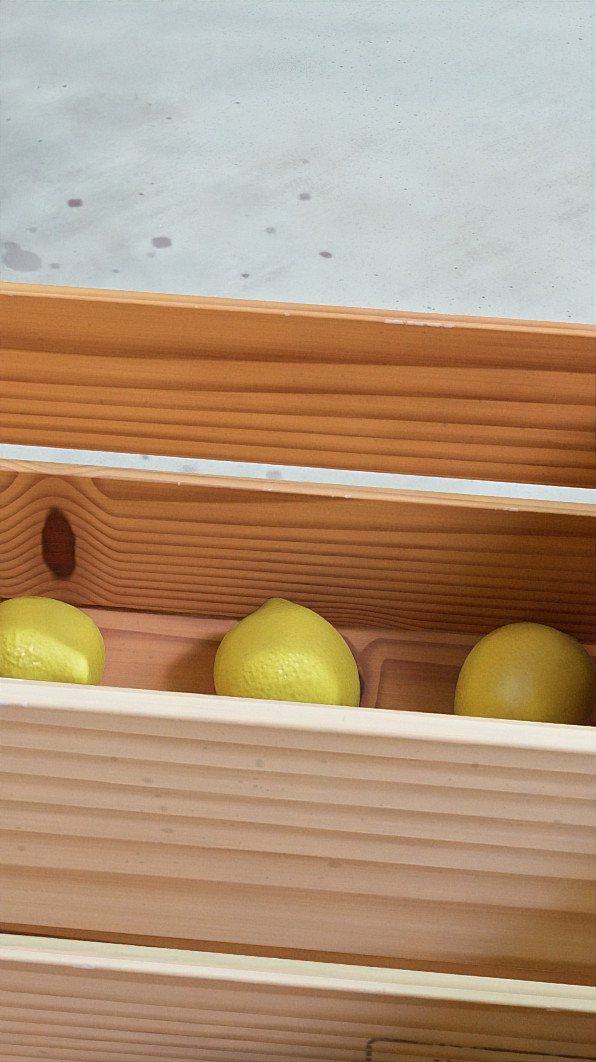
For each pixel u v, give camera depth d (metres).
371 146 1.979
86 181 1.937
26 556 1.024
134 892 0.559
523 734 0.513
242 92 2.036
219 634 1.034
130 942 0.719
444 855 0.538
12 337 0.941
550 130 2.000
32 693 0.520
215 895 0.557
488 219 1.906
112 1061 0.608
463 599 1.015
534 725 0.515
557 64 2.075
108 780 0.532
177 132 1.990
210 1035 0.595
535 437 0.949
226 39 2.098
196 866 0.550
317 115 2.012
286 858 0.545
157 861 0.550
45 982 0.587
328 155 1.969
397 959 0.712
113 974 0.582
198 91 2.036
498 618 1.021
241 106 2.020
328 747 0.517
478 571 1.003
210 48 2.087
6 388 0.960
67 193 1.924
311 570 1.012
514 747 0.511
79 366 0.948
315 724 0.515
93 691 0.521
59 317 0.932
